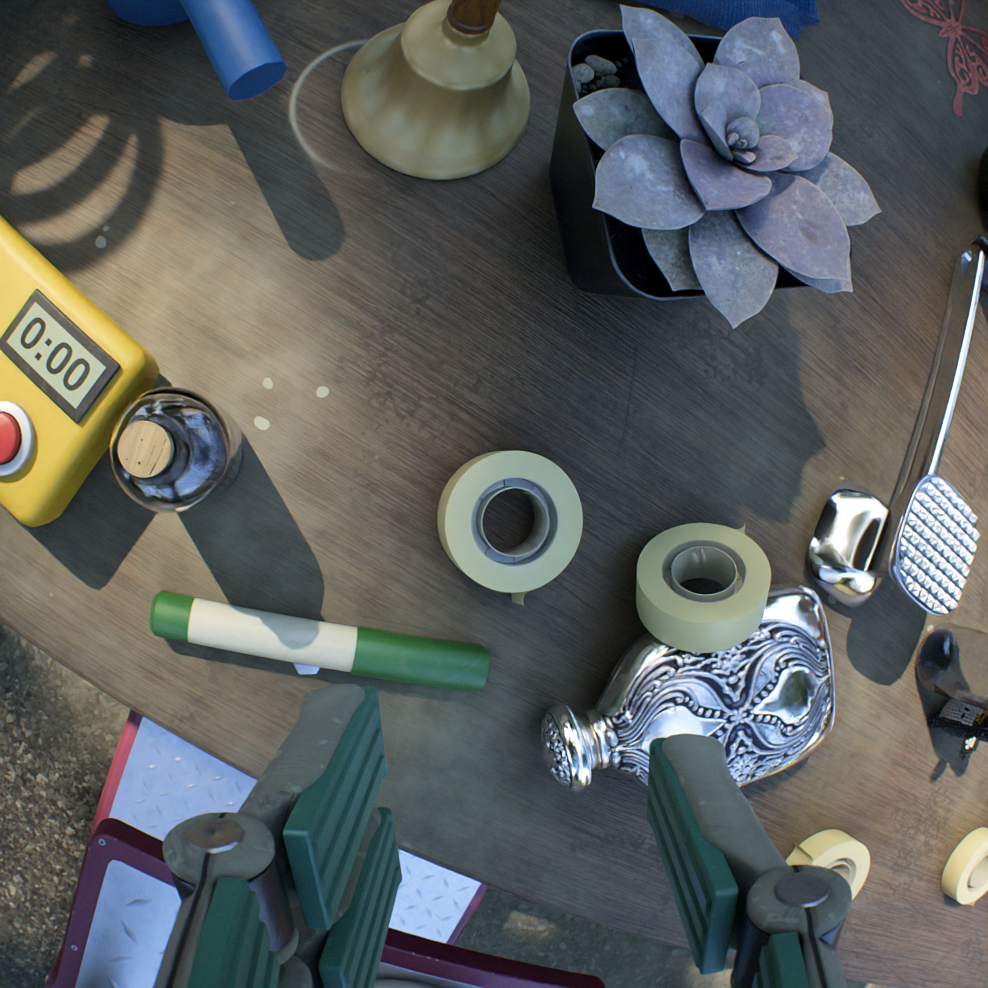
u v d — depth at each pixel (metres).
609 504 0.331
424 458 0.313
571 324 0.324
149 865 0.361
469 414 0.316
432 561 0.315
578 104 0.222
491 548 0.305
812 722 0.313
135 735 0.866
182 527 0.292
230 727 0.300
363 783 0.118
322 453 0.303
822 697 0.315
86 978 0.349
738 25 0.219
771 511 0.350
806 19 0.333
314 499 0.304
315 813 0.094
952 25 0.377
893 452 0.366
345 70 0.296
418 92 0.264
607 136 0.225
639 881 0.346
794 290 0.348
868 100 0.357
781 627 0.310
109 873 0.354
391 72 0.267
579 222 0.273
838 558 0.339
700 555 0.319
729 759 0.304
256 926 0.076
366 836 0.129
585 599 0.331
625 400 0.331
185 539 0.293
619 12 0.322
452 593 0.318
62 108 0.267
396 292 0.307
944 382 0.342
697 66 0.222
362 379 0.305
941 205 0.371
